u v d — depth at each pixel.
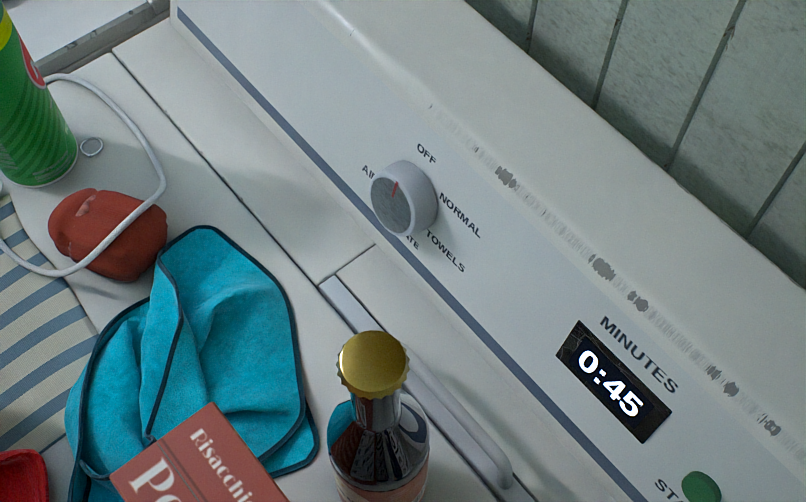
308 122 0.717
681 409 0.527
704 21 0.594
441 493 0.616
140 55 0.816
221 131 0.772
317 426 0.641
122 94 0.794
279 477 0.623
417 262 0.678
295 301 0.690
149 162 0.757
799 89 0.562
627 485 0.593
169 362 0.630
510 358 0.636
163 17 0.873
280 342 0.667
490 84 0.600
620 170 0.564
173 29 0.831
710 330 0.509
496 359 0.651
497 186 0.574
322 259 0.708
